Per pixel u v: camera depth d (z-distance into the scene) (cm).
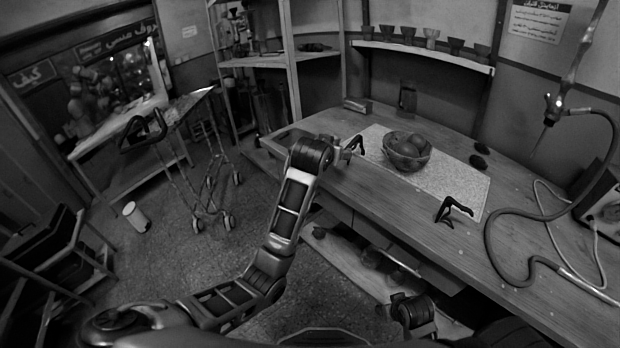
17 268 36.3
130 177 176.9
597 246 22.3
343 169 63.9
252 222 150.9
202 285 109.2
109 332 10.0
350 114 95.8
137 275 108.2
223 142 255.6
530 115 47.1
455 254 36.8
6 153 60.4
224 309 27.4
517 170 54.8
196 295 26.6
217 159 224.5
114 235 137.9
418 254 46.2
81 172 113.4
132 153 229.0
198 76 231.8
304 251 129.4
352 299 100.8
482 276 30.6
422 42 70.9
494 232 38.1
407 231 44.2
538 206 39.8
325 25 105.1
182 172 102.0
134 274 108.4
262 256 40.1
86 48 229.8
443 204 40.2
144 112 146.9
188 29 184.3
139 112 142.7
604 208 21.6
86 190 180.2
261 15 140.0
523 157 56.3
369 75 104.2
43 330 34.8
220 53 235.8
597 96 23.3
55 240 58.0
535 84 40.3
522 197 44.3
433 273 44.3
